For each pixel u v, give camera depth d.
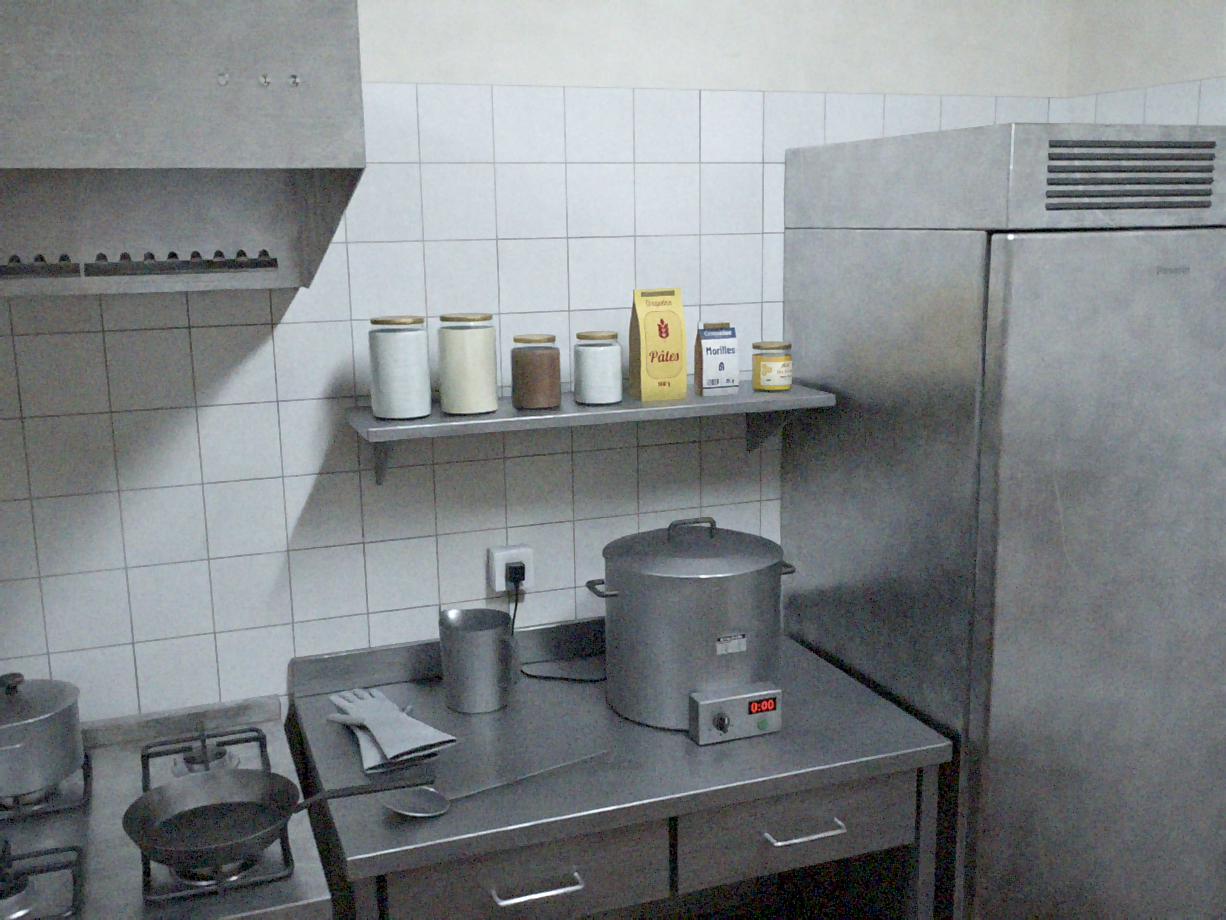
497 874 1.958
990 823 2.201
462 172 2.422
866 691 2.454
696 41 2.545
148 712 2.360
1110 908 2.346
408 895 1.910
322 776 2.117
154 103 1.477
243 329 2.328
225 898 1.781
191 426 2.326
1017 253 2.003
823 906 2.777
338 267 2.370
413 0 2.331
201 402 2.325
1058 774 2.238
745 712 2.232
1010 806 2.210
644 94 2.526
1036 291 2.030
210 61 1.491
